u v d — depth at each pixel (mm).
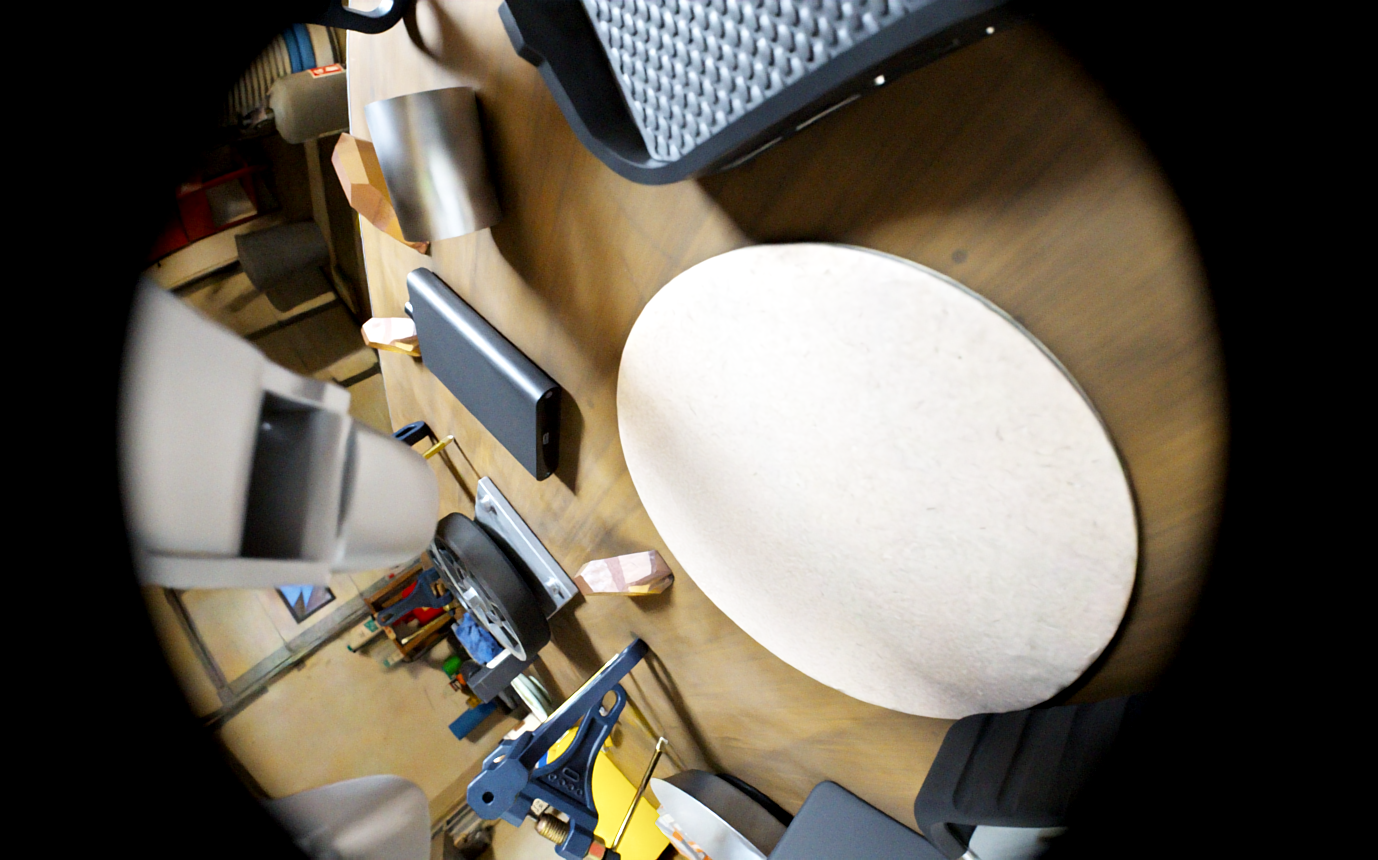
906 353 94
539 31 87
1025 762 98
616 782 603
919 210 82
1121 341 70
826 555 138
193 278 3411
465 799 2032
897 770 174
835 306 99
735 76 78
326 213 3185
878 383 101
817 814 201
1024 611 102
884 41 57
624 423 175
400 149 131
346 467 63
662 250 127
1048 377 78
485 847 1207
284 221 4089
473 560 323
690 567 194
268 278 3292
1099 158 61
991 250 78
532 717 892
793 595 158
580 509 250
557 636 431
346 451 63
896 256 89
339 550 60
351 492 62
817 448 121
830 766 209
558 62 90
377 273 288
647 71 88
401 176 136
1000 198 73
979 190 74
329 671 2780
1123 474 76
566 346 182
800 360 111
